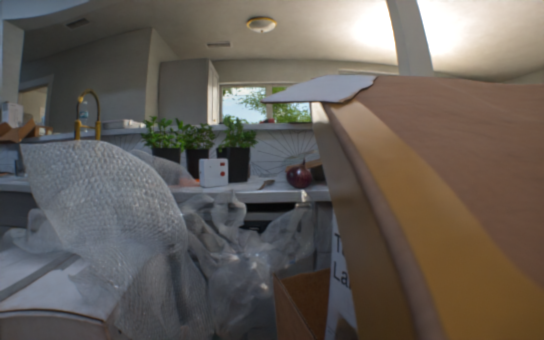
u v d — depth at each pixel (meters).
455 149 0.116
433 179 0.092
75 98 2.712
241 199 0.768
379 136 0.142
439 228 0.067
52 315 0.223
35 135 1.395
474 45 2.647
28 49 2.365
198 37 3.175
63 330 0.224
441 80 0.351
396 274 0.061
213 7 2.450
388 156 0.117
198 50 3.619
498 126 0.142
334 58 4.031
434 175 0.095
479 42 2.517
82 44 2.703
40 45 2.343
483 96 0.249
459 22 2.186
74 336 0.226
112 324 0.254
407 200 0.083
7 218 0.784
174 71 3.071
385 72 4.166
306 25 2.923
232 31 3.069
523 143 0.108
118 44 2.713
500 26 2.047
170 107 3.076
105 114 2.722
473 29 2.240
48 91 2.685
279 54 3.910
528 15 1.844
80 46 2.703
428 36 2.789
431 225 0.069
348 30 2.989
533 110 0.177
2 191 0.783
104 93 2.718
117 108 2.723
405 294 0.054
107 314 0.255
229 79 4.119
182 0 2.236
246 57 4.016
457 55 3.165
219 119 4.220
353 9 2.454
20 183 0.788
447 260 0.055
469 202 0.074
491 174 0.086
